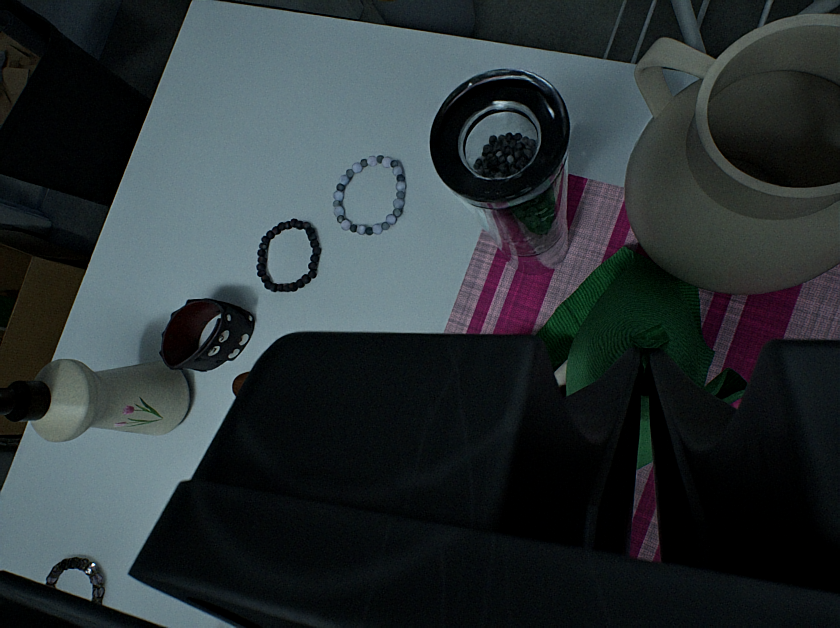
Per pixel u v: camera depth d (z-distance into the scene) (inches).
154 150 23.31
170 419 19.72
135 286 22.53
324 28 21.25
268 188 21.00
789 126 13.89
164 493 20.55
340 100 20.49
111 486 21.44
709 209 11.18
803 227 10.60
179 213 22.31
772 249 11.02
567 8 51.40
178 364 18.73
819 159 13.68
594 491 2.12
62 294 57.30
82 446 22.24
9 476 23.36
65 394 16.06
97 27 73.34
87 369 16.74
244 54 22.42
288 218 20.49
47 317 56.58
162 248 22.34
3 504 23.24
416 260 18.51
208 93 22.76
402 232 18.84
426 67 19.48
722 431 2.62
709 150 9.79
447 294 17.97
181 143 22.85
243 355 20.26
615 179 16.71
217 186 21.85
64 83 48.43
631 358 4.53
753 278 11.78
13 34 43.65
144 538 20.56
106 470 21.64
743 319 14.96
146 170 23.29
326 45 21.09
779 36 9.85
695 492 2.06
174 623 19.59
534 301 16.95
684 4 17.58
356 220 19.51
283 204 20.65
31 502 22.72
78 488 21.99
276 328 19.96
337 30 21.02
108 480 21.53
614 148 16.85
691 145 10.79
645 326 6.92
